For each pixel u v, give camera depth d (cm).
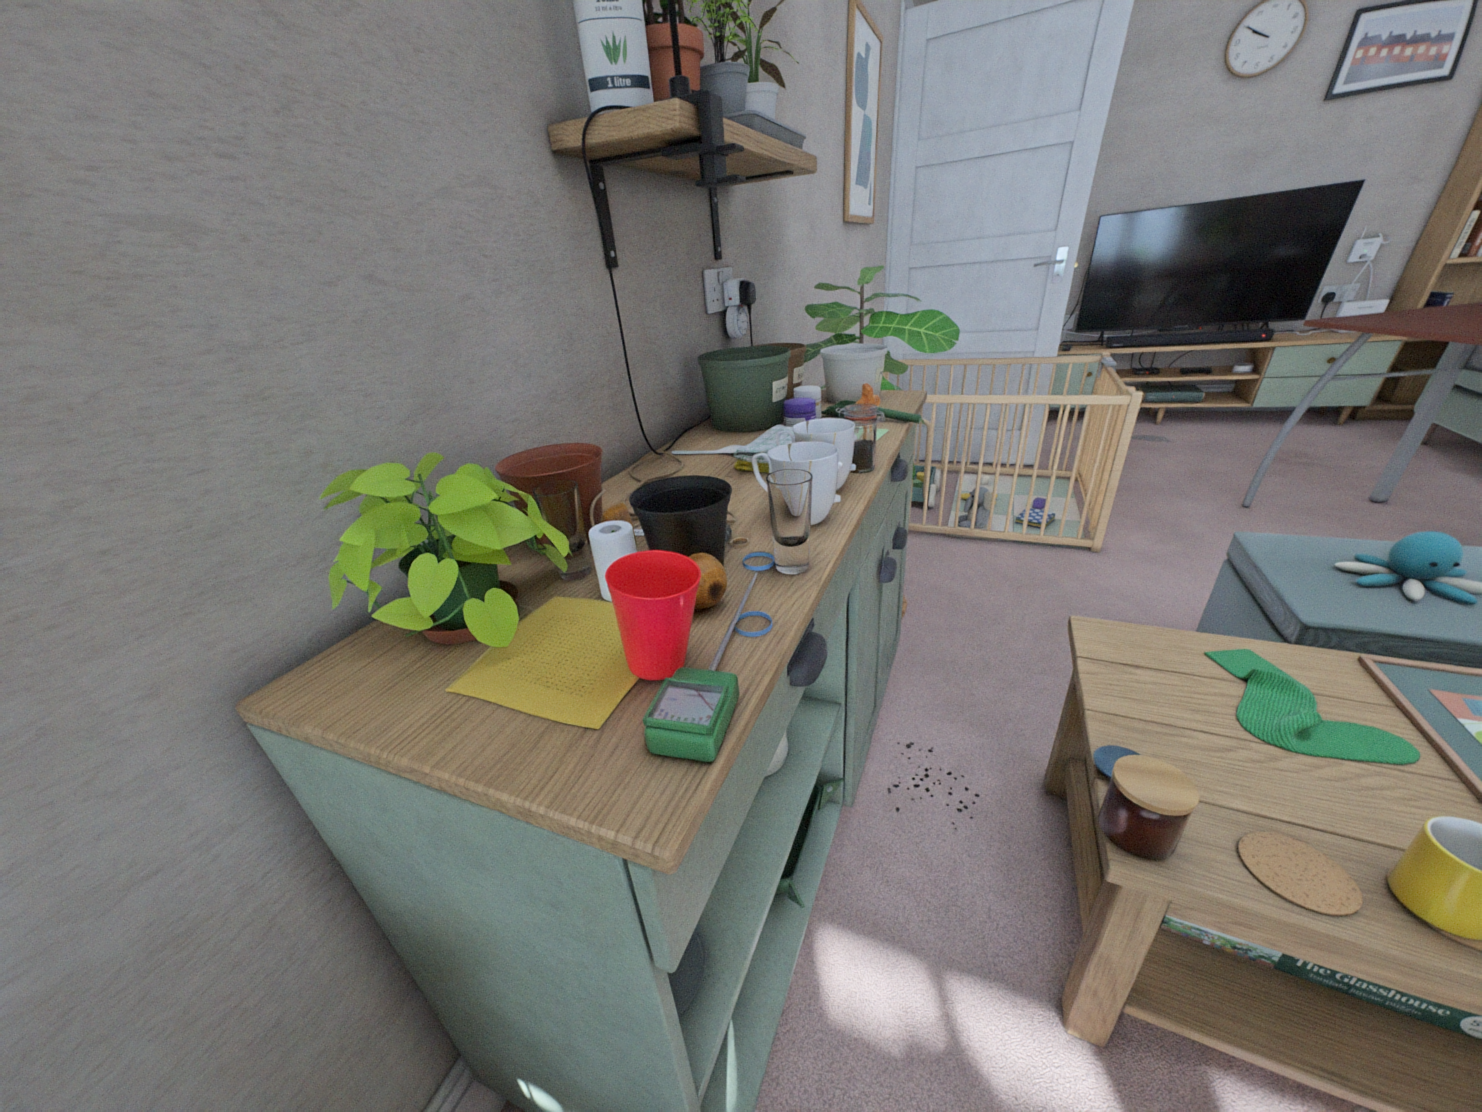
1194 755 85.8
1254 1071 89.9
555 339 82.8
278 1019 59.5
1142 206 353.4
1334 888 68.0
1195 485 281.9
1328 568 133.4
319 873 60.9
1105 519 224.1
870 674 124.4
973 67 257.3
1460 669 96.5
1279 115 319.1
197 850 50.9
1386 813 76.4
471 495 48.1
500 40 68.8
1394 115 306.0
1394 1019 84.2
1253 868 70.2
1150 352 384.4
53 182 39.4
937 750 147.7
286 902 58.3
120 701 45.1
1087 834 110.2
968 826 127.8
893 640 159.7
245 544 50.8
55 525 41.0
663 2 79.8
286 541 53.7
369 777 45.9
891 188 282.2
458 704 47.1
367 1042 69.4
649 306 103.9
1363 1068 79.7
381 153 57.6
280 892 57.6
